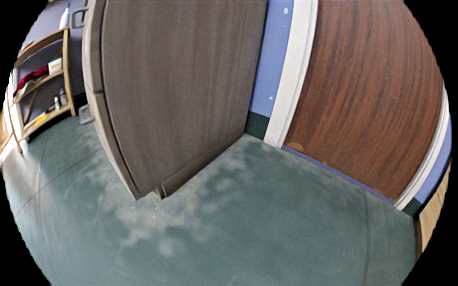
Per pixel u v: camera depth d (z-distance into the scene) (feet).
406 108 0.608
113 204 0.860
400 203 0.777
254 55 1.314
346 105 1.197
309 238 0.835
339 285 0.401
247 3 0.807
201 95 0.934
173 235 0.803
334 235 0.819
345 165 1.444
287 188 1.289
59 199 0.607
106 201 0.856
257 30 1.135
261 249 0.785
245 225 0.946
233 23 0.826
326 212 1.038
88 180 0.947
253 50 1.251
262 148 1.822
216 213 1.010
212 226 0.914
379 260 0.382
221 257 0.723
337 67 1.086
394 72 0.593
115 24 0.287
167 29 0.493
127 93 0.497
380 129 0.982
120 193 0.968
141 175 0.742
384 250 0.441
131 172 0.668
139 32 0.395
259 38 1.240
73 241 0.415
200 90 0.903
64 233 0.404
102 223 0.687
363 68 0.883
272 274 0.620
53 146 1.088
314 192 1.254
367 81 0.913
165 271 0.572
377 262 0.379
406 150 0.721
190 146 1.068
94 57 0.296
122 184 1.050
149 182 0.820
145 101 0.597
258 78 1.631
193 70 0.769
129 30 0.354
